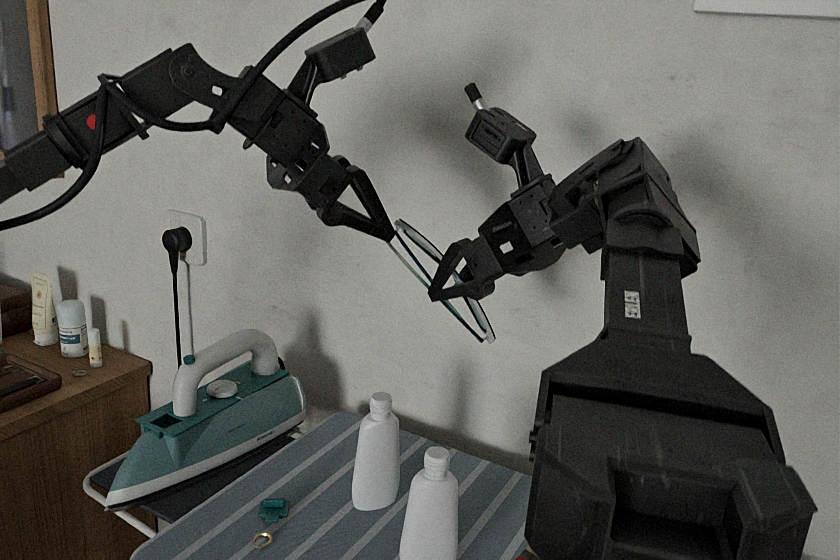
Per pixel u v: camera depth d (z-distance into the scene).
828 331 0.708
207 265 1.127
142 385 1.264
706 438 0.288
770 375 0.746
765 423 0.304
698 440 0.286
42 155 0.493
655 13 0.713
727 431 0.296
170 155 1.105
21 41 1.195
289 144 0.565
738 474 0.254
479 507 0.801
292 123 0.560
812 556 0.773
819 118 0.666
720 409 0.313
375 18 0.566
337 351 1.037
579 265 0.820
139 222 1.182
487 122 0.584
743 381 0.762
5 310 1.292
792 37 0.660
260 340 0.913
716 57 0.696
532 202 0.587
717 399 0.313
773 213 0.706
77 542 1.213
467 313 0.911
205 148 1.065
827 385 0.721
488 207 0.858
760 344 0.743
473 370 0.929
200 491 0.818
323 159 0.516
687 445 0.281
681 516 0.256
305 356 1.072
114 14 1.088
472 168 0.856
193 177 1.093
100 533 1.254
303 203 0.999
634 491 0.258
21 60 1.208
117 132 0.516
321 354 1.054
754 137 0.697
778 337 0.733
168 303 1.198
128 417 1.251
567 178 0.567
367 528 0.753
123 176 1.172
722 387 0.319
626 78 0.742
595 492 0.238
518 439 0.921
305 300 1.043
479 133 0.590
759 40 0.674
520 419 0.912
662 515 0.258
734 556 0.234
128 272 1.229
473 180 0.859
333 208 0.590
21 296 1.313
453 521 0.673
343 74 0.552
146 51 1.074
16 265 1.395
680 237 0.439
